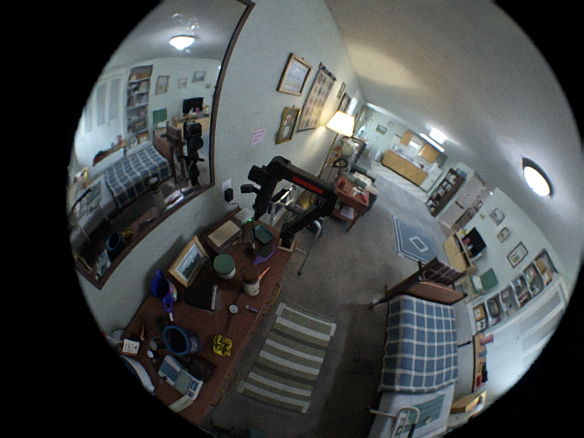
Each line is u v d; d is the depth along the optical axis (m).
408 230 3.139
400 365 0.553
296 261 1.649
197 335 0.257
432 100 1.230
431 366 0.506
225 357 0.257
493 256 1.754
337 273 1.719
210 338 0.288
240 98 0.466
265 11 0.199
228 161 0.620
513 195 1.368
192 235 0.538
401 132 6.235
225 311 0.410
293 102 0.879
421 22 0.243
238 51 0.285
